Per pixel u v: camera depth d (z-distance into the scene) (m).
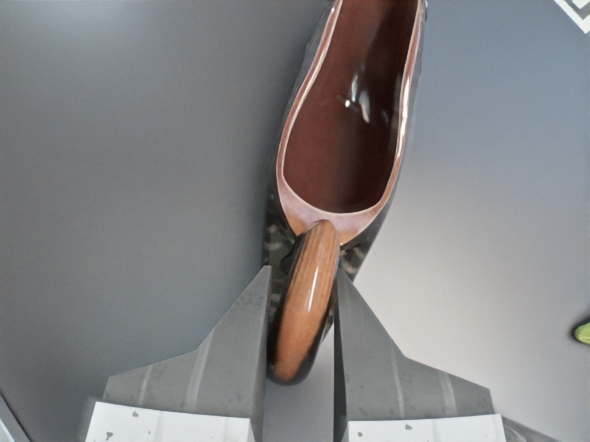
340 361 0.111
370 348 0.109
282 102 0.274
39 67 0.274
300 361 0.125
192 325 0.246
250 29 0.284
